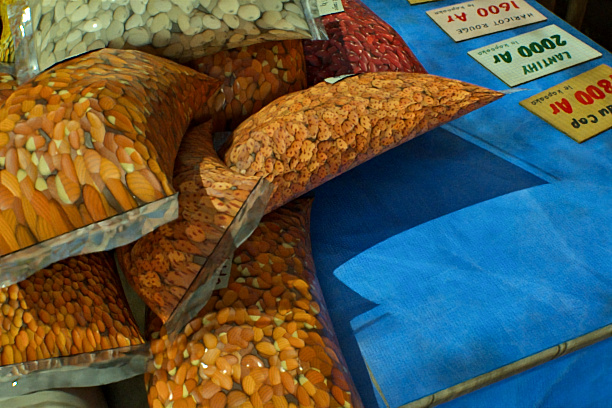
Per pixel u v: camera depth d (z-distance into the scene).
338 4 0.696
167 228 0.406
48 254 0.423
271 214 0.489
